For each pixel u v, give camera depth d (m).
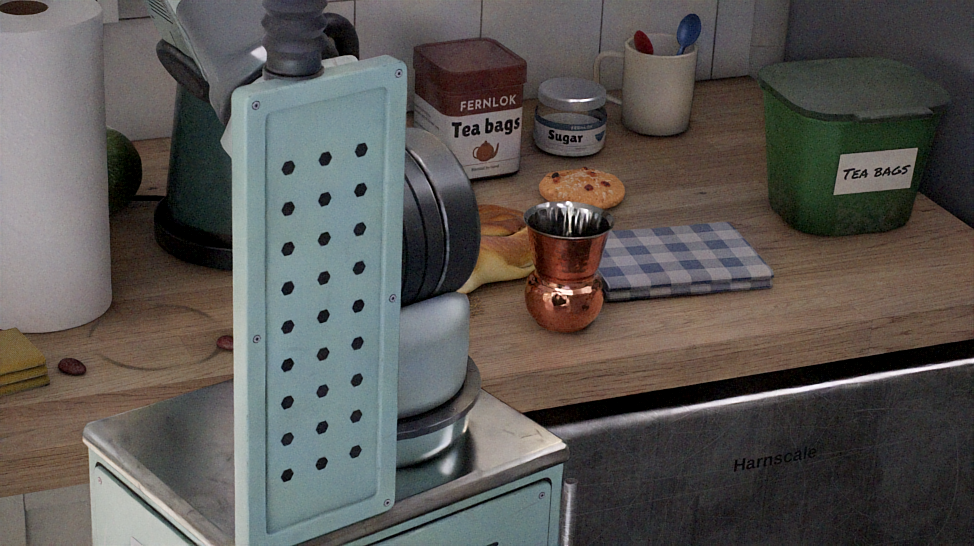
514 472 1.403
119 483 1.403
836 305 1.996
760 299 2.001
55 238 1.843
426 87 2.214
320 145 1.202
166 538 1.363
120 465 1.391
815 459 2.020
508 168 2.239
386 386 1.300
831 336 1.964
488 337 1.907
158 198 2.137
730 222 2.162
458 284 1.396
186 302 1.945
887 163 2.107
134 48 2.245
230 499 1.346
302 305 1.237
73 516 1.791
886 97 2.082
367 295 1.266
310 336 1.250
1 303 1.867
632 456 1.933
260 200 1.185
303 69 1.178
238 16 1.412
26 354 1.780
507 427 1.444
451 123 2.188
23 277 1.851
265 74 1.184
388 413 1.309
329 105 1.196
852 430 2.023
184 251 2.016
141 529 1.390
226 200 1.993
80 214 1.850
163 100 2.282
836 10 2.448
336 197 1.223
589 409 1.926
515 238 2.008
